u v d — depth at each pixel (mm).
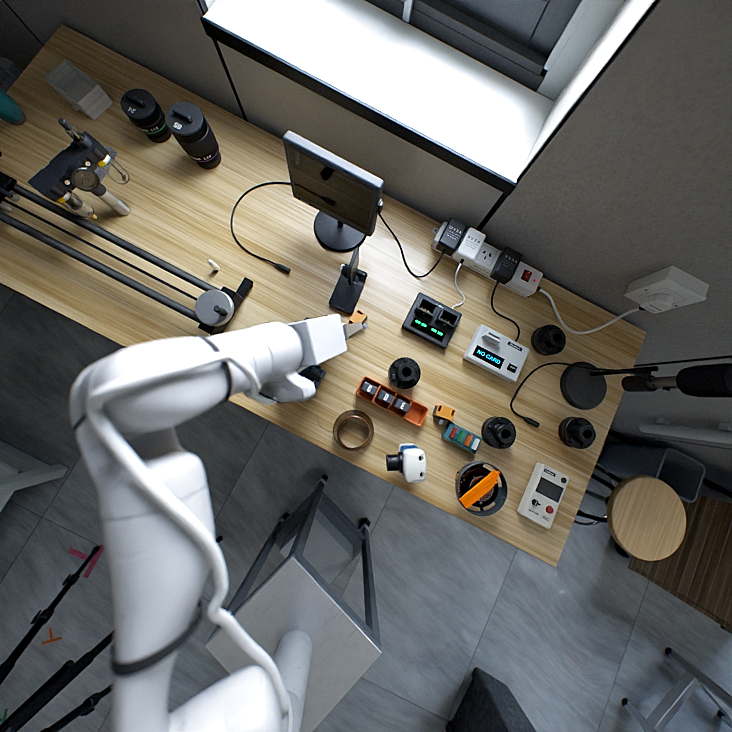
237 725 216
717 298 523
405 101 501
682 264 495
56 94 635
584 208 486
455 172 541
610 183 432
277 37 497
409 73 508
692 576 1154
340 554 1116
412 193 642
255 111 639
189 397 220
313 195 530
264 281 623
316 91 514
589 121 376
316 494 1174
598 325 666
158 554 199
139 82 651
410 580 1425
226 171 643
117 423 201
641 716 1349
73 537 1343
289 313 619
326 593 719
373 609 840
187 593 210
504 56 499
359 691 1357
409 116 499
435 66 513
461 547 1459
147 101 578
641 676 1453
